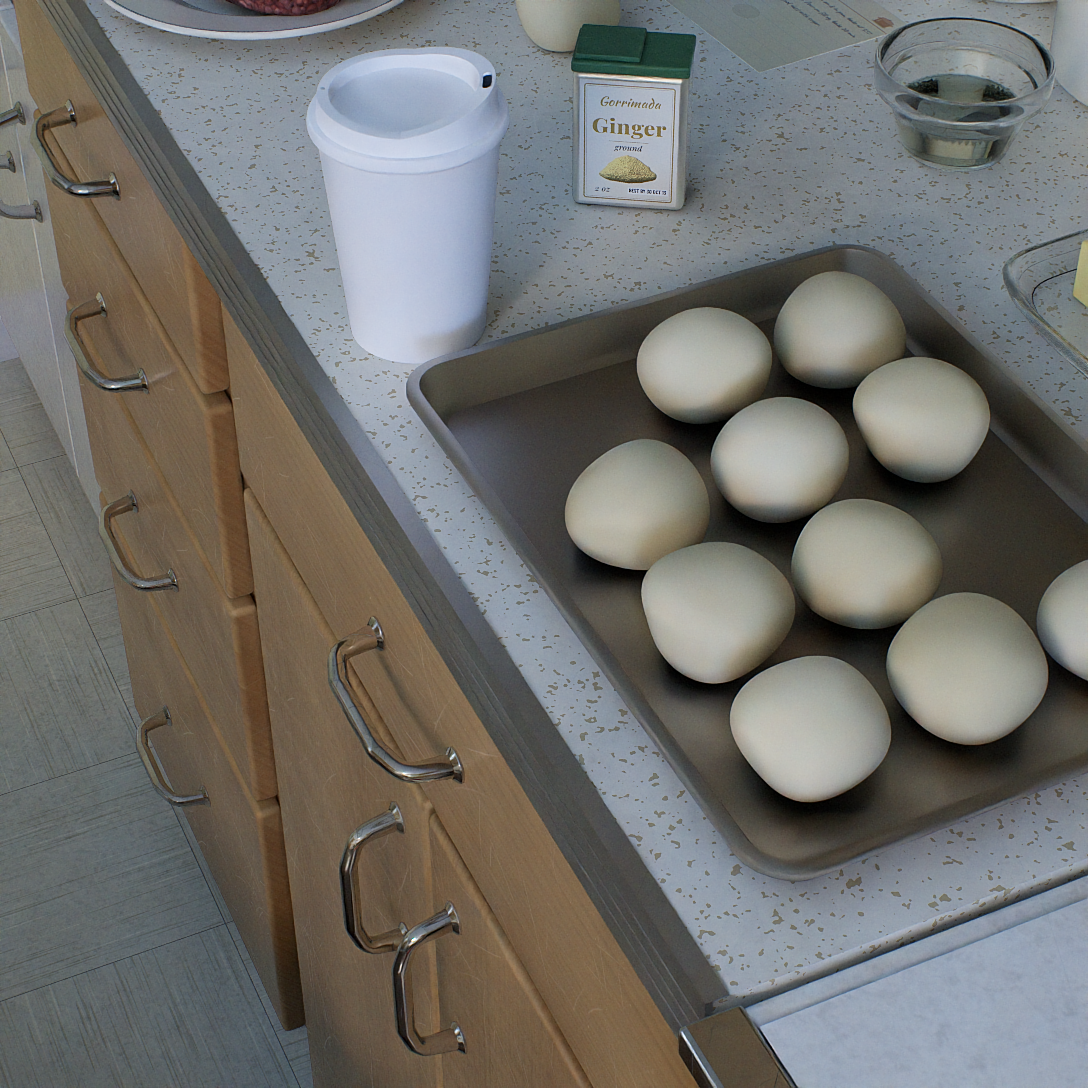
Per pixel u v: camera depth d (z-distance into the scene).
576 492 0.923
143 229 1.360
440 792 1.081
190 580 1.554
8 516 2.377
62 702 2.170
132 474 1.653
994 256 1.105
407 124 0.976
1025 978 0.776
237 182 1.157
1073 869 0.817
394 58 1.009
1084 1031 0.759
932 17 1.286
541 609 0.916
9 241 2.278
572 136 1.190
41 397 2.387
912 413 0.947
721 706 0.872
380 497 0.971
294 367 1.047
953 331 1.024
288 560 1.262
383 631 1.095
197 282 1.288
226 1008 1.899
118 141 1.355
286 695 1.359
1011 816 0.831
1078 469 0.960
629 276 1.093
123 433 1.639
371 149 0.960
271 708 1.414
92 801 2.075
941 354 1.032
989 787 0.840
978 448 0.961
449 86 1.000
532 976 1.021
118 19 1.287
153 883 2.001
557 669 0.890
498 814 0.997
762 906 0.800
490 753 0.981
